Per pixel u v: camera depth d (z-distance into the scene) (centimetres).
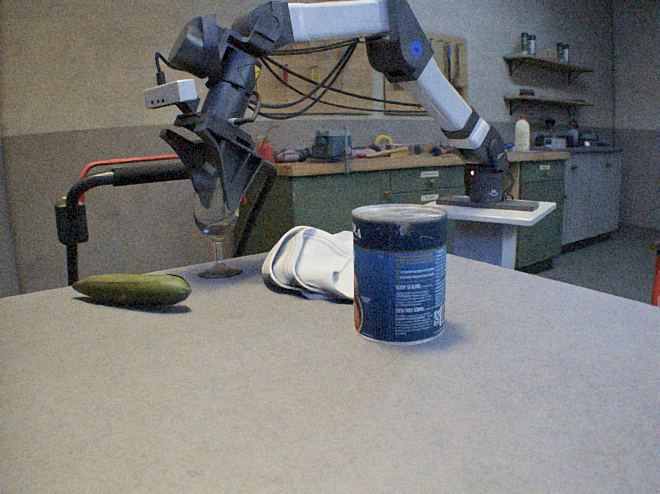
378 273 44.2
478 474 26.9
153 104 61.5
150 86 251.2
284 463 28.7
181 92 57.2
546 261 373.5
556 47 425.2
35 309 55.3
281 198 239.5
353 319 51.6
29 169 223.8
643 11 470.0
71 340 46.5
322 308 55.1
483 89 393.8
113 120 243.7
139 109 250.2
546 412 32.7
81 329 49.4
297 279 57.9
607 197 440.0
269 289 62.1
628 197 531.0
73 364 41.3
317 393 37.0
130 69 243.5
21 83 213.9
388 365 41.2
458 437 30.7
